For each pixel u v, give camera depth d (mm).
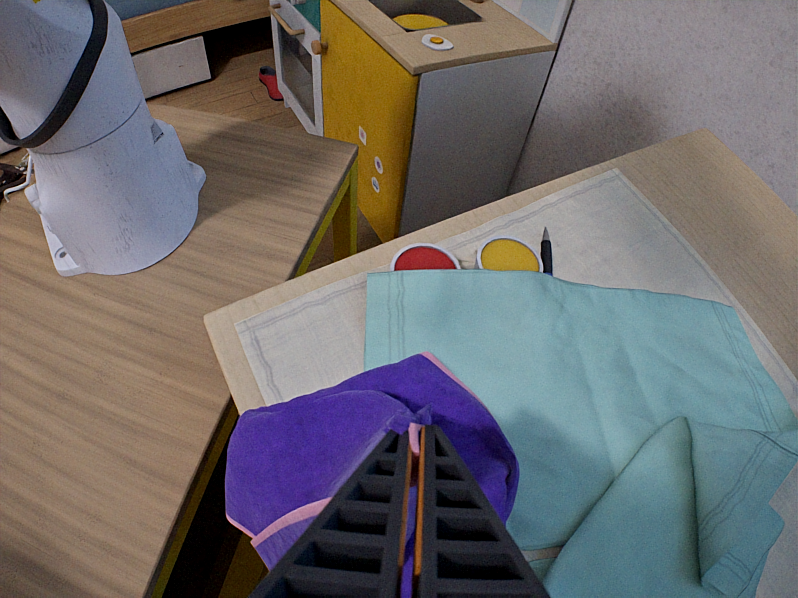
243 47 1804
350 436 253
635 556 233
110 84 292
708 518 235
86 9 252
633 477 256
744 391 305
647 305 344
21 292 385
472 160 1010
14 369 343
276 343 301
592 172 430
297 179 494
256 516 252
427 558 82
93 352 362
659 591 228
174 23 1374
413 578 87
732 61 559
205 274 417
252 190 480
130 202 367
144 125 349
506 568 85
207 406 350
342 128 1116
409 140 861
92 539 281
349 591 75
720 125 624
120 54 292
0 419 317
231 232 447
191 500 327
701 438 256
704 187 444
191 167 482
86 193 337
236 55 1764
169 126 405
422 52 750
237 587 667
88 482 304
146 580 273
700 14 568
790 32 467
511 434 279
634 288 355
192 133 525
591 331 325
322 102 1179
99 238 375
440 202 1077
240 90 1623
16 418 320
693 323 339
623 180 429
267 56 1770
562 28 806
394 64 774
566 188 411
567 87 883
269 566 251
